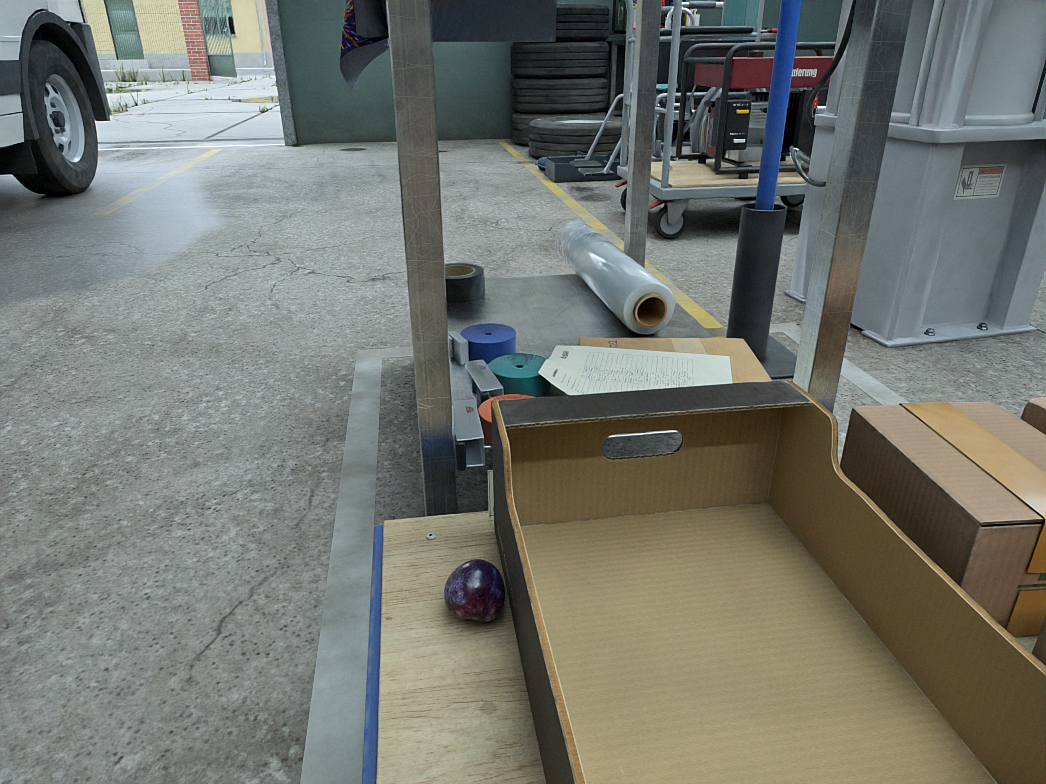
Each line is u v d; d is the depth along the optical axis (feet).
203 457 4.269
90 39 13.094
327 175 13.850
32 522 3.692
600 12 16.369
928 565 1.751
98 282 7.536
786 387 2.314
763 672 1.864
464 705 1.806
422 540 2.414
